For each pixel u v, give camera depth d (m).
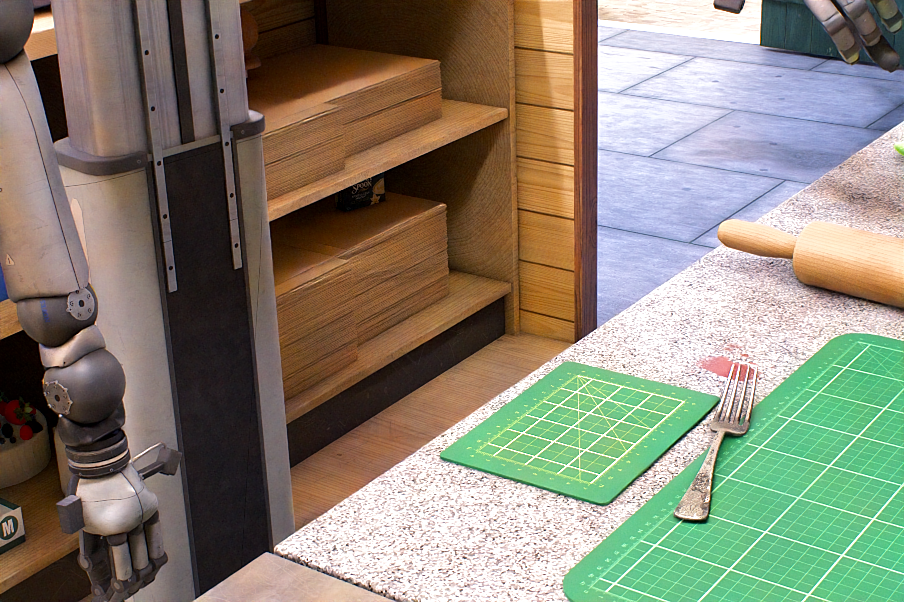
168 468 1.562
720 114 5.064
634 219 4.150
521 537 0.962
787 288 1.323
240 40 1.689
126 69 1.588
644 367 1.186
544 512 0.990
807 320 1.258
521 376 3.261
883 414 1.092
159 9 1.599
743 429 1.074
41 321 1.424
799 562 0.919
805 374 1.157
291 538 0.971
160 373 1.713
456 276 3.458
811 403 1.112
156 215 1.653
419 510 0.997
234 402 1.802
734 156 4.637
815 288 1.320
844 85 5.346
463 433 1.095
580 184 3.246
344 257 3.026
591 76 3.189
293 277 2.906
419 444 2.993
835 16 1.364
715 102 5.201
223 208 1.718
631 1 6.761
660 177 4.476
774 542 0.941
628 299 3.635
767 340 1.224
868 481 1.006
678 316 1.275
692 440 1.073
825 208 1.508
